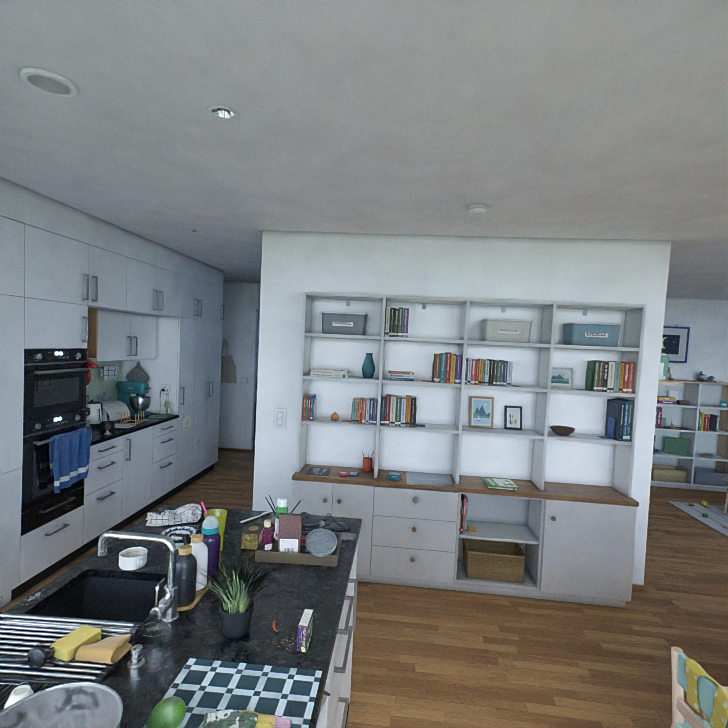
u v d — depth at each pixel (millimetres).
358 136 2012
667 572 4068
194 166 2472
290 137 2056
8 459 3025
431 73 1532
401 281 3763
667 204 2742
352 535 2156
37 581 3408
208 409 6054
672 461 6973
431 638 2963
